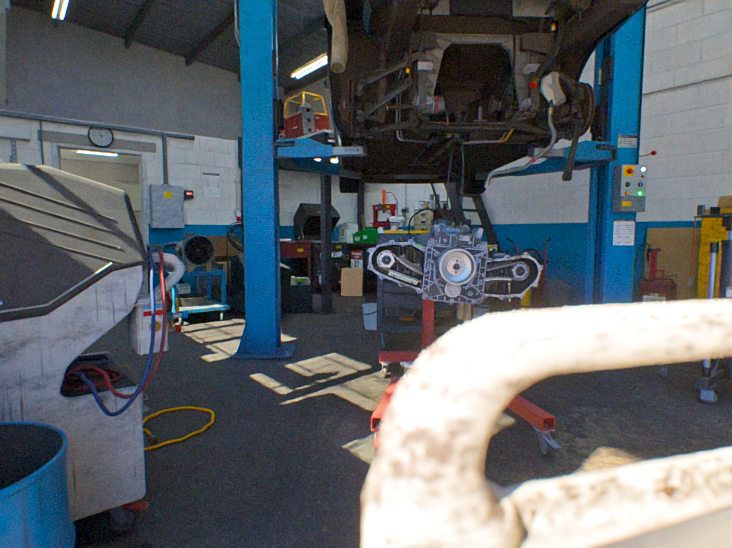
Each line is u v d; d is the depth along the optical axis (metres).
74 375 1.523
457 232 2.324
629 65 3.563
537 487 0.240
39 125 5.748
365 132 2.919
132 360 3.531
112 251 1.355
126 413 1.418
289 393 2.807
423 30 2.678
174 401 2.671
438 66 2.651
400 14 2.092
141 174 6.541
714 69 4.488
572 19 2.401
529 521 0.230
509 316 0.232
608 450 2.074
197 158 6.978
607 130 3.650
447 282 2.188
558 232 5.836
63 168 8.336
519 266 2.231
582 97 2.808
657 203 4.937
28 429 0.972
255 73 3.461
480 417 0.202
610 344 0.222
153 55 9.144
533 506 0.232
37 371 1.269
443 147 3.838
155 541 1.456
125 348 3.900
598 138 3.726
